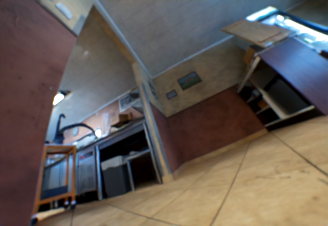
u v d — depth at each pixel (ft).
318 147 1.088
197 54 8.237
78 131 10.055
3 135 0.554
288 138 2.114
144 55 6.983
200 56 8.047
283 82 3.063
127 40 5.768
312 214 0.484
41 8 1.200
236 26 4.751
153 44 6.517
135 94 5.996
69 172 5.005
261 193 0.881
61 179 5.058
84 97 8.205
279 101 3.537
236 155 3.111
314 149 1.096
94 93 8.252
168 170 3.253
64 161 5.478
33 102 0.793
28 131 0.687
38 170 0.647
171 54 7.639
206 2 5.221
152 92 6.322
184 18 5.691
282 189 0.781
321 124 1.780
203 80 7.141
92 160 4.726
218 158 4.019
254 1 5.736
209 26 6.569
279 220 0.537
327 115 2.125
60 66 1.205
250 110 5.386
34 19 1.053
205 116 6.172
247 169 1.641
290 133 2.416
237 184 1.298
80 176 4.634
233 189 1.217
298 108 2.917
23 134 0.651
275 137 2.884
